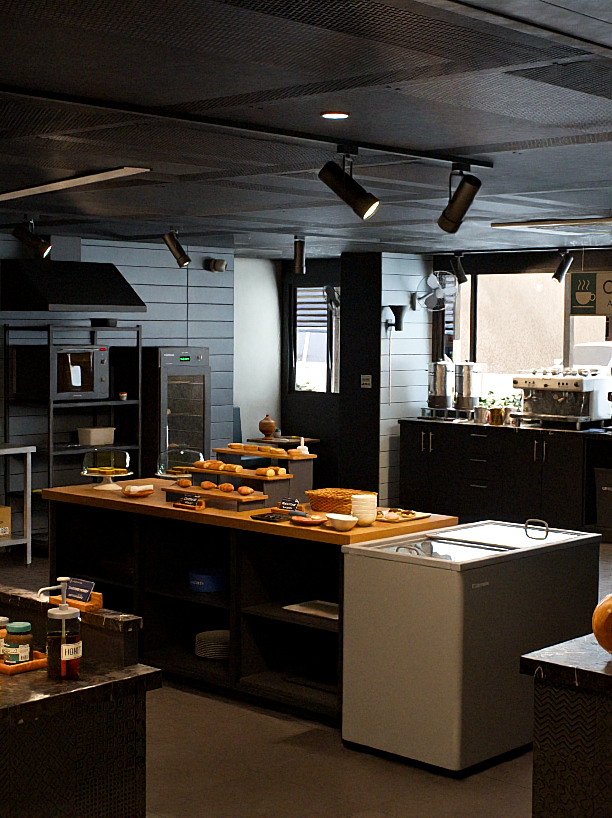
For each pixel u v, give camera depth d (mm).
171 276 11803
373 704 5698
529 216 8630
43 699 3339
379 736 5682
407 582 5550
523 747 5869
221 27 3065
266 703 6462
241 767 5571
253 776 5462
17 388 10536
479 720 5512
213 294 12181
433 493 12651
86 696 3437
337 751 5791
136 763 3611
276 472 6833
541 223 8719
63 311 10623
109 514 7761
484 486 12203
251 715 6309
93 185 6697
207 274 12115
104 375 10639
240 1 2820
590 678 3653
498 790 5324
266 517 6401
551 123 4845
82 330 10384
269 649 6701
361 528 6143
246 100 4202
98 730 3509
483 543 5926
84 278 10655
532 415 11930
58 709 3374
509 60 3543
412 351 13134
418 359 13211
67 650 3477
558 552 5897
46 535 10726
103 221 9119
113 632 3664
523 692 5743
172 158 5535
